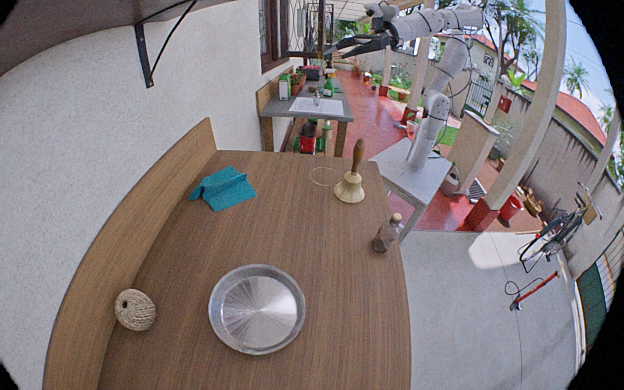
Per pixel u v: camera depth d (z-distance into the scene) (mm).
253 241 391
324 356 229
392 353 218
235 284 309
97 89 188
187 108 477
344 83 5441
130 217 306
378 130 2782
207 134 582
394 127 2926
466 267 1093
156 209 387
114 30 163
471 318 789
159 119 377
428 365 651
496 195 1071
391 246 374
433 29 284
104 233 237
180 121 459
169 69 359
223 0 239
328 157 617
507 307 724
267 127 1189
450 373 557
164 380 169
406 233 687
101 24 114
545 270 755
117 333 206
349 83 5503
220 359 219
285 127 2142
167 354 207
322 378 201
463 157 1610
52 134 122
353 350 232
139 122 316
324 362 221
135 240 319
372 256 360
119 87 236
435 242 1305
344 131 1132
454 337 734
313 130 1520
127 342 200
